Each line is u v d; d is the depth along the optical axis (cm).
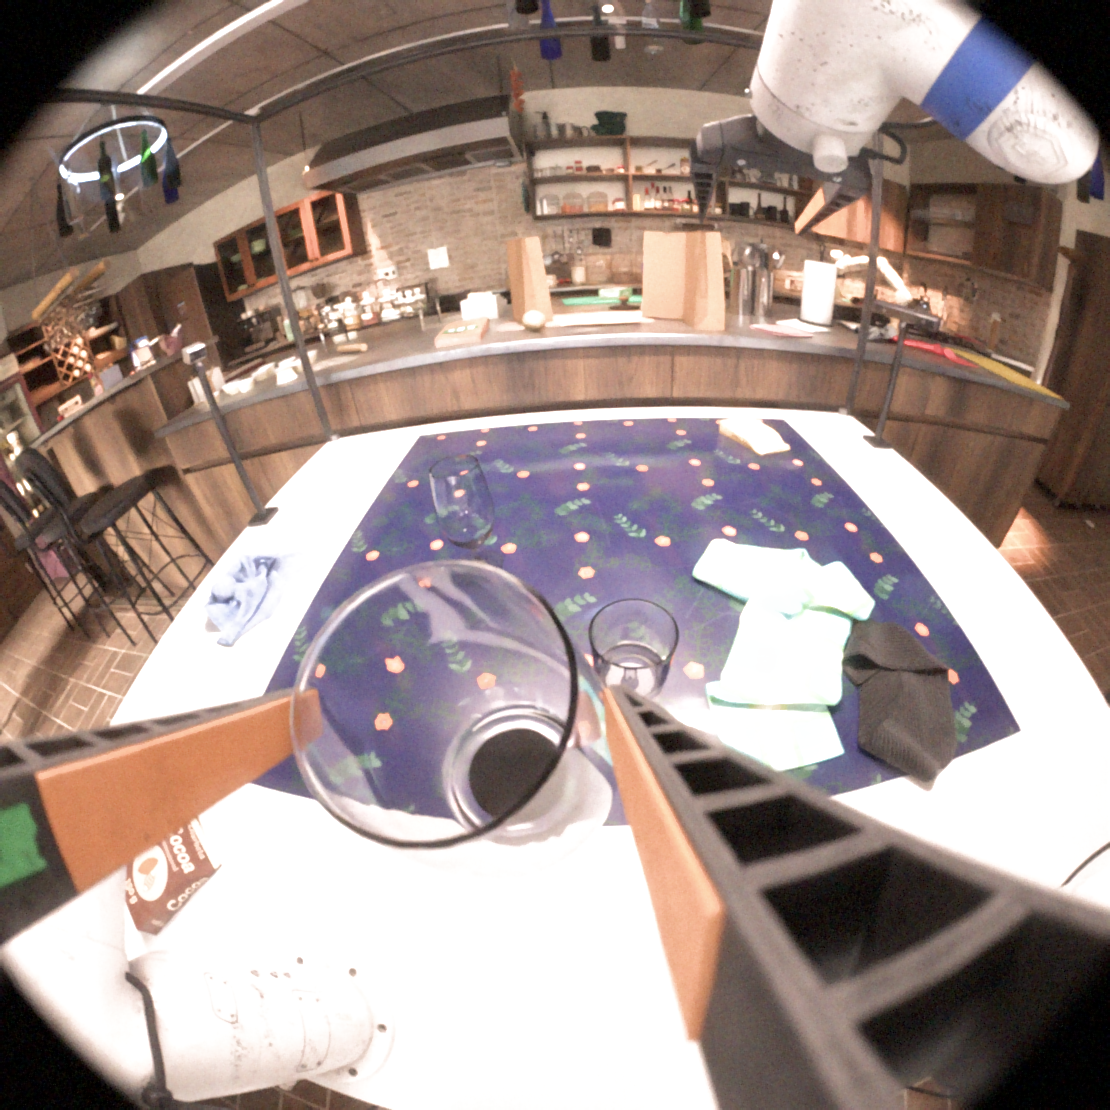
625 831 32.0
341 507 79.7
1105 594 108.9
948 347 126.9
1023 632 38.8
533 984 22.1
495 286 333.6
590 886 28.5
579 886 28.5
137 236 214.3
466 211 285.7
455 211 285.3
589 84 201.7
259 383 122.9
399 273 320.8
